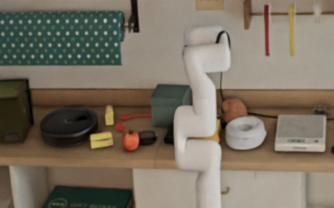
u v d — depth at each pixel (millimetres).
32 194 4208
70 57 4019
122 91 4192
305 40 3960
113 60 3982
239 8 3968
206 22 4020
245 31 3999
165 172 3796
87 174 4377
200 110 3226
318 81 4013
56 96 4268
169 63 4123
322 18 3911
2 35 4050
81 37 3977
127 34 4114
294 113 4006
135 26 4087
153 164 3766
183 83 4143
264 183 3724
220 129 3911
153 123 4006
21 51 4056
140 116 4114
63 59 4029
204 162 3265
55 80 4265
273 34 3979
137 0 4048
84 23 3961
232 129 3801
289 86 4048
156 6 4040
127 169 4324
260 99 4072
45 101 4289
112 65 3991
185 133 3262
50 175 4419
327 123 3900
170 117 3973
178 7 4022
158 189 3831
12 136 3983
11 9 4184
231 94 4091
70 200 4201
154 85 4175
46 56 4040
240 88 4097
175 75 4137
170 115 3969
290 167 3649
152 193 3843
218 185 3323
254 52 4025
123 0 4061
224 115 3887
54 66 4241
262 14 3847
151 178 3819
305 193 4090
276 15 3839
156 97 3964
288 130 3784
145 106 4196
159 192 3835
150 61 4137
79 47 3994
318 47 3959
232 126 3824
